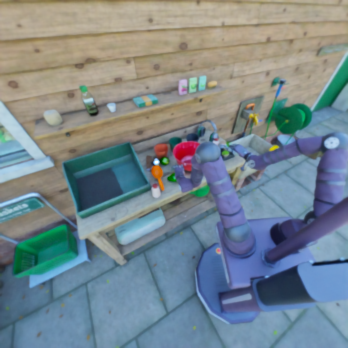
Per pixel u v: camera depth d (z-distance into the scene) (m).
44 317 1.333
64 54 0.837
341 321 1.308
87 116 0.993
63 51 0.829
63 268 1.465
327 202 0.641
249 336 1.257
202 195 1.884
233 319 1.145
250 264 0.736
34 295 1.436
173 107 1.394
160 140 1.505
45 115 0.867
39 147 1.070
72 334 1.264
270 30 1.368
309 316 1.335
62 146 1.136
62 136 1.098
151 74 1.119
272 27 1.361
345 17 1.725
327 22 1.648
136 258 1.657
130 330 1.283
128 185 1.198
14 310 1.360
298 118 1.951
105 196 1.123
